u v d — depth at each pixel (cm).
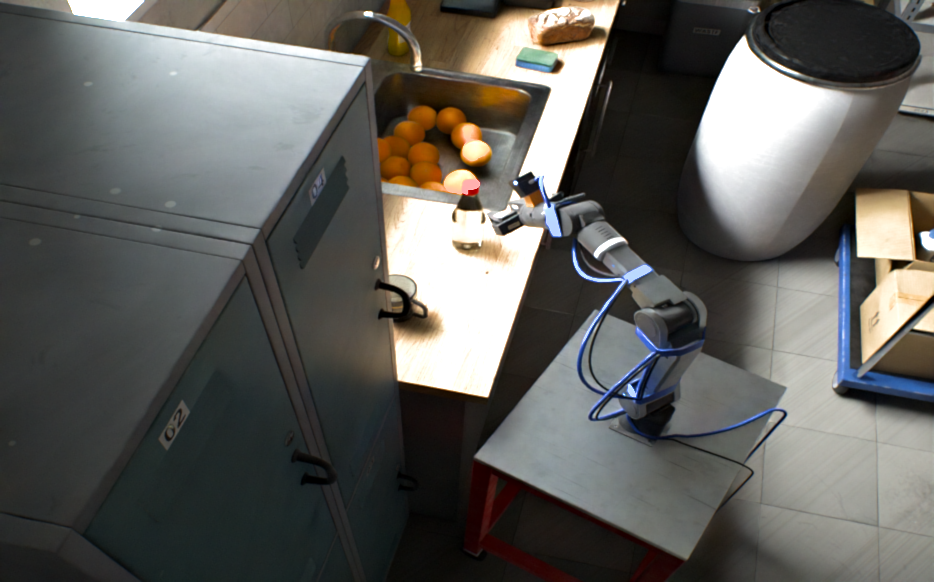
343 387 118.4
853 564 232.0
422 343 169.6
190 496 74.3
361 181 99.6
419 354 167.8
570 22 229.8
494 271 182.5
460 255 185.1
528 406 172.0
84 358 64.5
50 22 92.5
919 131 353.4
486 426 256.0
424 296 177.4
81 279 69.4
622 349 181.9
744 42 244.9
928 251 260.7
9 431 60.3
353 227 101.6
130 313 67.4
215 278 70.0
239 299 73.1
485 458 164.1
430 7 247.2
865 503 243.8
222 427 77.3
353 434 133.3
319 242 90.4
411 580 225.2
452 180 213.8
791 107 235.9
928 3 325.5
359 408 132.4
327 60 89.8
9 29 91.4
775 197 265.0
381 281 121.3
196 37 91.6
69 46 89.8
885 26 241.4
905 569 231.6
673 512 158.2
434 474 206.0
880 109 236.2
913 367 249.4
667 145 342.3
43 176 77.0
